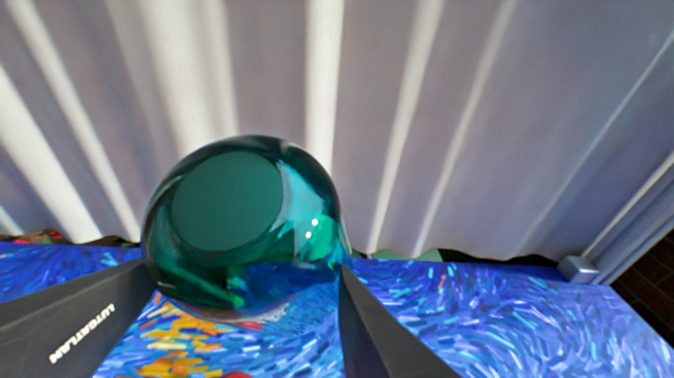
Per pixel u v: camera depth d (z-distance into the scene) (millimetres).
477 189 443
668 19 287
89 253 448
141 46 289
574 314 430
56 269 417
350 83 339
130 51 292
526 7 289
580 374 354
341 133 377
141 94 320
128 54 294
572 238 493
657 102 357
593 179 432
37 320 59
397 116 346
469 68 312
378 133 366
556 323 414
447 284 458
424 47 303
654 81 336
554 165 395
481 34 292
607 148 393
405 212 455
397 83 323
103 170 392
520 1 279
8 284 390
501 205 446
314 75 311
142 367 318
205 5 279
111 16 274
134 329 353
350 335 78
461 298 437
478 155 407
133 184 421
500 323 406
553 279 488
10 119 342
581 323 418
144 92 318
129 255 452
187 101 327
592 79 323
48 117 354
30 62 307
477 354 364
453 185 430
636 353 385
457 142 366
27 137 359
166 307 382
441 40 304
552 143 373
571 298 456
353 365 73
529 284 474
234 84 330
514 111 364
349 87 341
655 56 313
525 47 319
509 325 404
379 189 415
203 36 295
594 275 472
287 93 329
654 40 298
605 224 459
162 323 363
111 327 78
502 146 394
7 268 412
